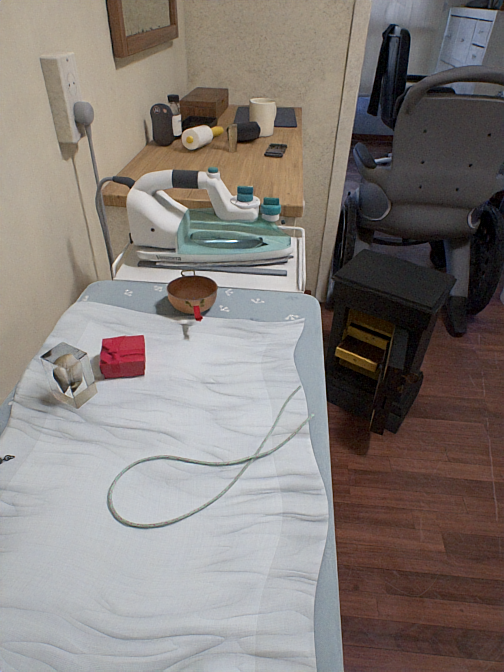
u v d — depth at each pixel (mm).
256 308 680
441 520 1359
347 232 1954
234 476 442
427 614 1151
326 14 1583
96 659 319
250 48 1664
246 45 1659
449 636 1113
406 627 1126
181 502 419
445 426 1657
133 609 345
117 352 547
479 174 1754
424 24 4197
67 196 849
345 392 1665
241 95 1762
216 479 439
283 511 414
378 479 1468
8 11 636
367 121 4770
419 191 1830
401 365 1271
